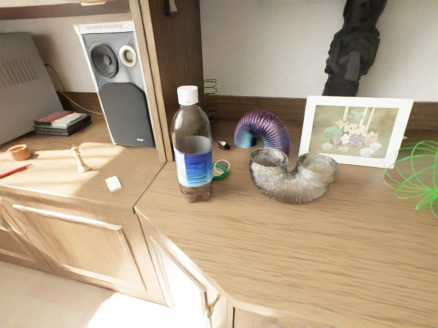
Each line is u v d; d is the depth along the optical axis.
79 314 0.732
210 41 0.692
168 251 0.409
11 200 0.564
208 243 0.356
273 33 0.637
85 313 0.733
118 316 0.720
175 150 0.382
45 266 0.765
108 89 0.553
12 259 0.810
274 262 0.322
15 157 0.605
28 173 0.557
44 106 0.812
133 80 0.531
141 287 0.645
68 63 0.865
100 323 0.706
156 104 0.489
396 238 0.346
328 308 0.267
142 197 0.459
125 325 0.698
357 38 0.513
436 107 0.625
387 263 0.313
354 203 0.415
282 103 0.728
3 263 0.910
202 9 0.650
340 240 0.348
